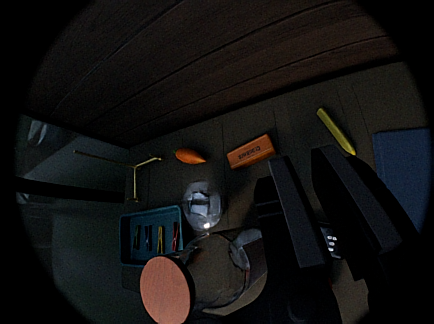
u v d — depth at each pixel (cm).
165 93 50.8
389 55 37.7
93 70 40.7
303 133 39.1
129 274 55.2
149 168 61.3
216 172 47.7
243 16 30.8
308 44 36.9
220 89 50.7
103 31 30.7
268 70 44.5
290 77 47.1
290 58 40.8
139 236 56.0
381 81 33.1
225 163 47.2
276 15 30.7
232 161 42.8
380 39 33.6
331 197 5.3
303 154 38.1
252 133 45.2
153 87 48.0
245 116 47.3
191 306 15.2
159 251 50.2
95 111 55.8
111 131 69.7
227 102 56.7
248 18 31.2
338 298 28.9
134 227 58.2
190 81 46.9
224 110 60.9
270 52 39.1
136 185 60.2
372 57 39.2
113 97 50.3
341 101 36.6
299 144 39.0
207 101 55.6
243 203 42.2
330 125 35.2
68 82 42.0
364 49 37.1
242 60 41.1
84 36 30.8
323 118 36.4
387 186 28.9
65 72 38.6
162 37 34.0
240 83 49.0
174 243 48.0
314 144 37.5
